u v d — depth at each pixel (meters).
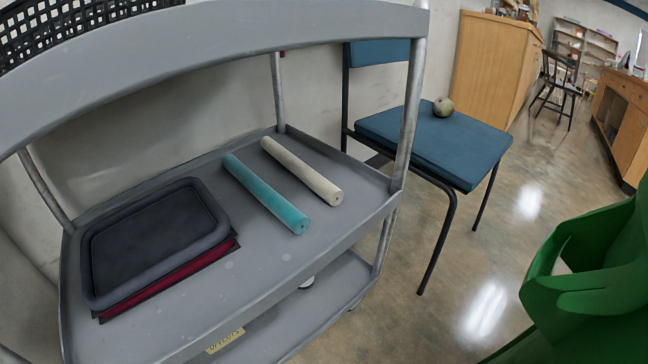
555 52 4.290
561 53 4.153
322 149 0.608
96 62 0.086
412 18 0.246
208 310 0.286
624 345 0.052
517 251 0.818
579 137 1.735
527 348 0.230
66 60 0.073
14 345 0.147
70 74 0.078
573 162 1.346
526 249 0.817
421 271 0.812
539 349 0.191
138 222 0.374
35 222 0.344
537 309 0.172
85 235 0.319
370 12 0.200
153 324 0.258
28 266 0.322
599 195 1.012
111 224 0.362
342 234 0.397
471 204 1.073
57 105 0.078
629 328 0.056
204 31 0.121
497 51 1.200
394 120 0.736
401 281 0.788
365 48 0.651
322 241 0.386
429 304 0.704
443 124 0.717
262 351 0.488
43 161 0.332
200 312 0.283
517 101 1.442
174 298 0.296
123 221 0.374
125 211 0.379
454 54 1.433
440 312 0.675
